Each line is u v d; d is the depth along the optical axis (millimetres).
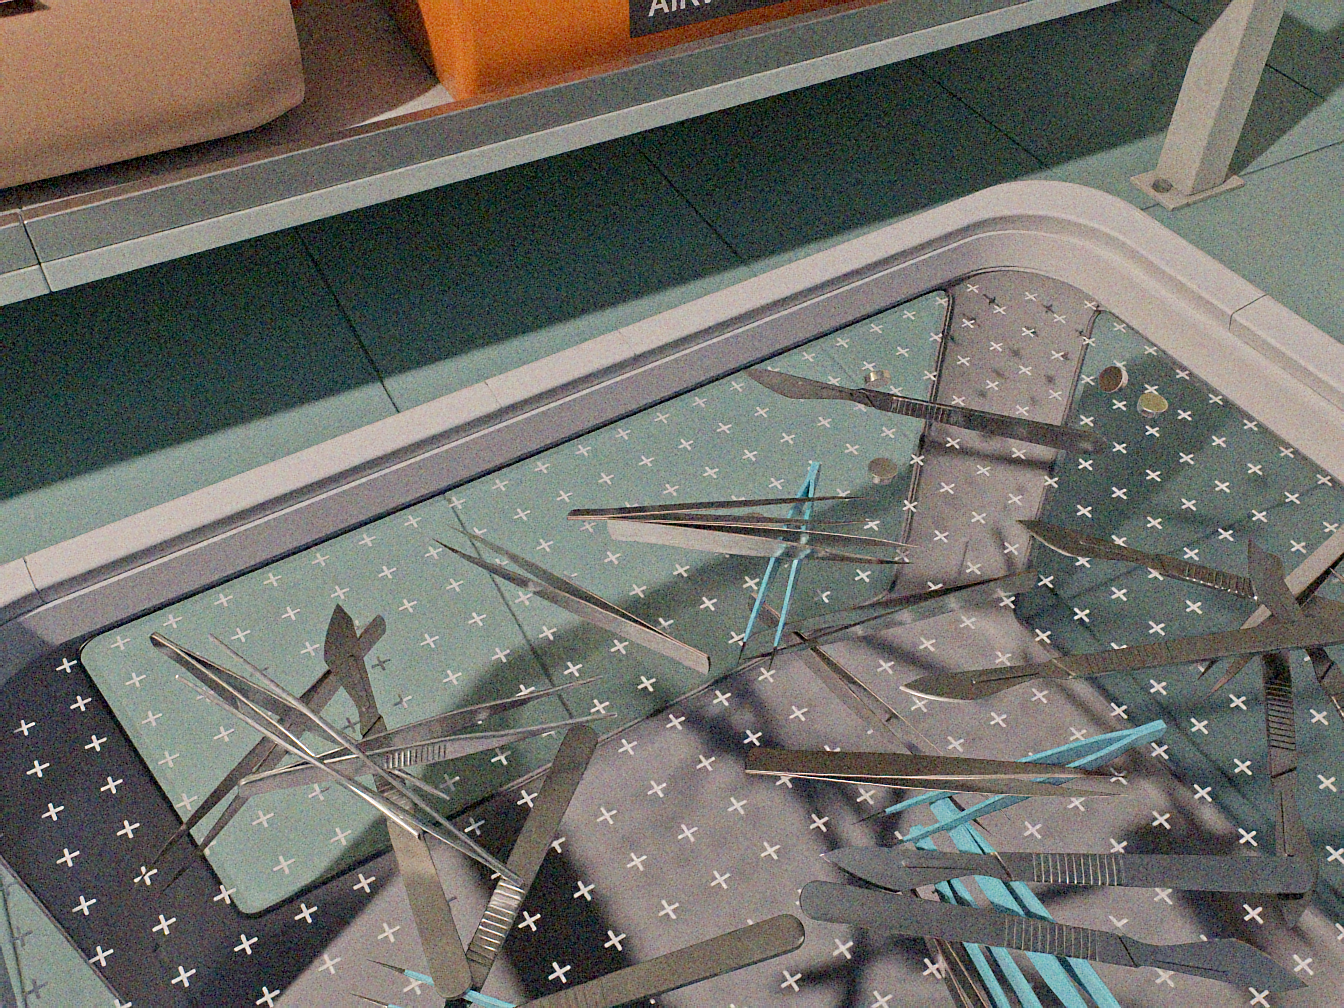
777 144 1142
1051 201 609
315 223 1057
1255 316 551
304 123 749
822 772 426
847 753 430
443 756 421
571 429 544
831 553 465
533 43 742
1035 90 1206
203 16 641
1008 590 488
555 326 970
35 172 670
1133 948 386
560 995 374
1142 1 1328
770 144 1142
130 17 628
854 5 797
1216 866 406
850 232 1052
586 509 516
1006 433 545
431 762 422
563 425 539
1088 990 384
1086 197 610
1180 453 543
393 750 409
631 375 542
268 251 1032
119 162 720
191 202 673
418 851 406
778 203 1080
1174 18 1304
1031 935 383
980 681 458
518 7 723
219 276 1009
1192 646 455
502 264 1021
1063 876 401
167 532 466
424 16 758
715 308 553
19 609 452
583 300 991
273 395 916
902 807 412
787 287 564
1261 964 389
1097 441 536
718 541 486
